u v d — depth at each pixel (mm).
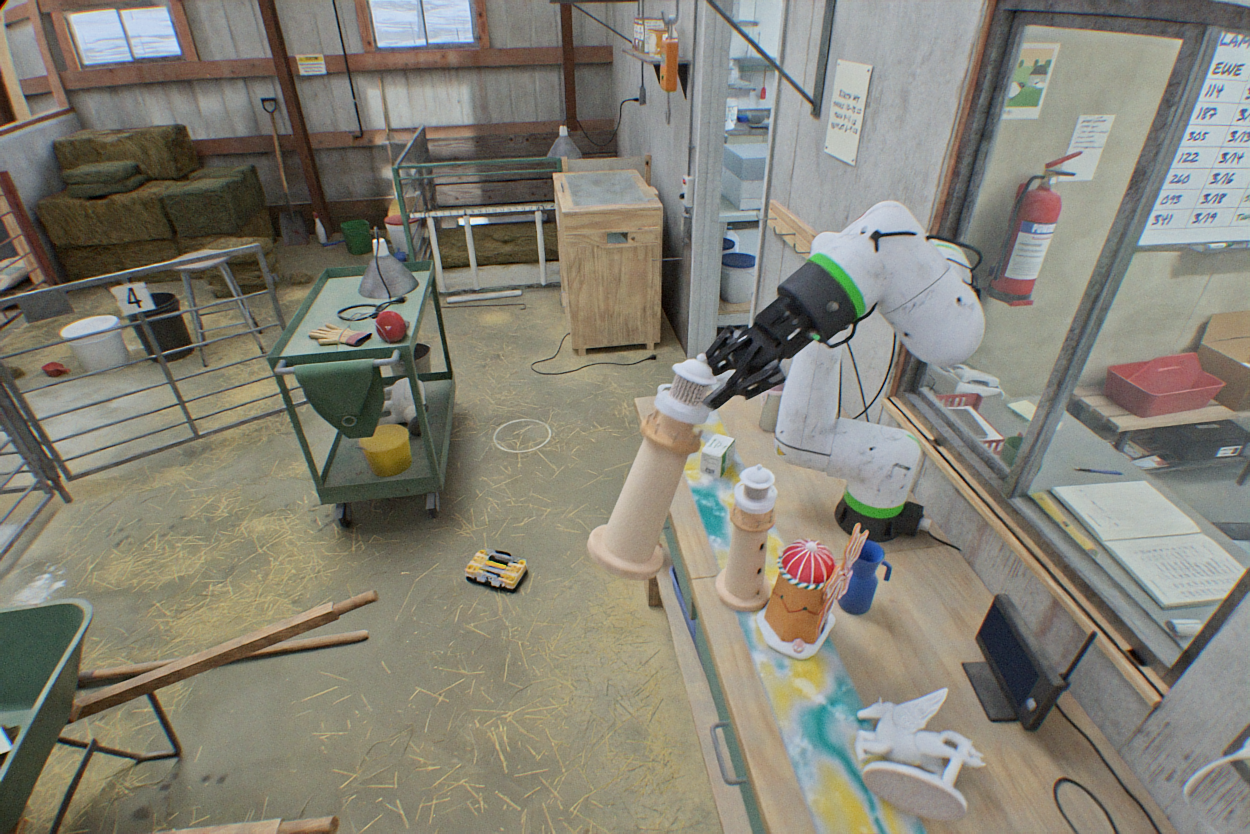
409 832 1730
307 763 1887
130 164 4835
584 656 2200
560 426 3359
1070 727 1079
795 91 2028
